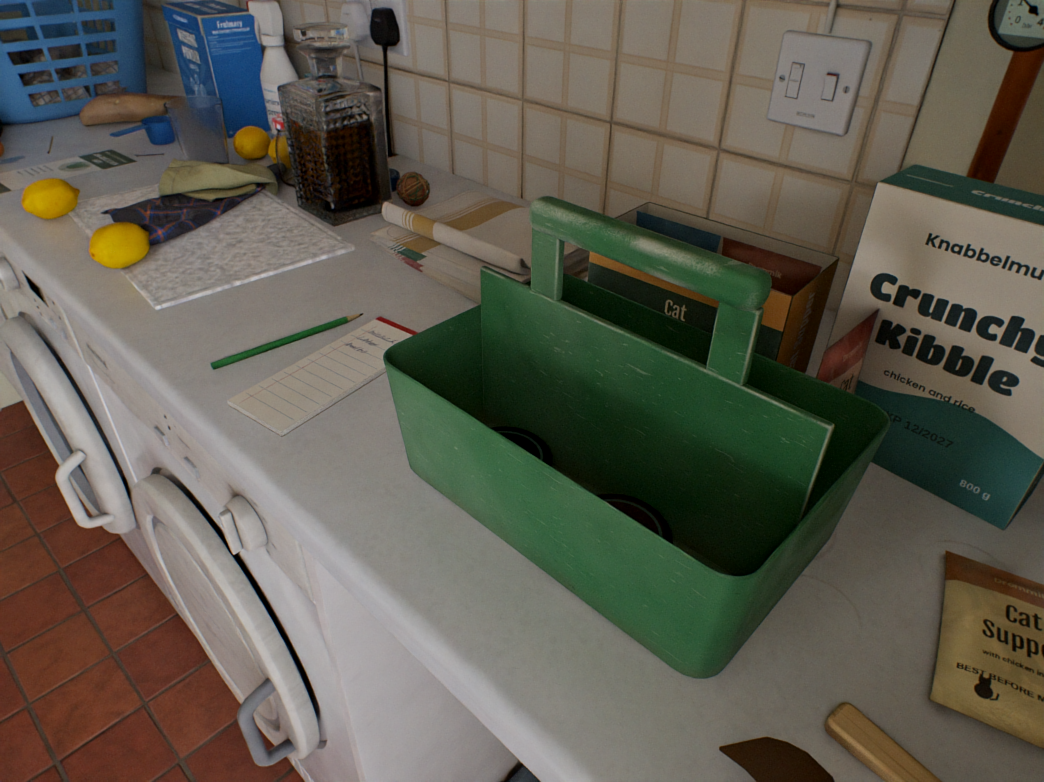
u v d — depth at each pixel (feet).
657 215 2.275
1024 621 1.451
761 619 1.435
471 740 3.324
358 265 2.869
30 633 4.872
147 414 2.799
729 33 2.447
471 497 1.650
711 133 2.648
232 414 2.054
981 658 1.381
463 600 1.529
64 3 5.519
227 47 4.037
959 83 2.062
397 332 2.403
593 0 2.765
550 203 1.490
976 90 2.041
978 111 2.058
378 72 3.876
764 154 2.536
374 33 3.603
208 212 3.153
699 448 1.487
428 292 2.686
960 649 1.401
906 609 1.524
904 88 2.145
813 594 1.553
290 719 2.820
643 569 1.282
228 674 3.572
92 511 4.639
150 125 4.055
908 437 1.806
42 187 3.123
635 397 1.559
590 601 1.482
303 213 3.315
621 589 1.370
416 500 1.776
